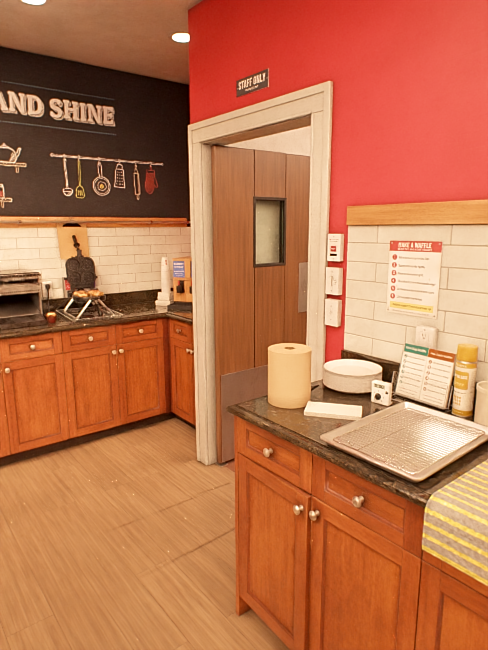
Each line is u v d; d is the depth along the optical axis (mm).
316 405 1696
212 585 2111
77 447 3447
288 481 1587
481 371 1649
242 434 1754
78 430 3378
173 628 1886
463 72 1577
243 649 1790
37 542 2407
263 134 2521
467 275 1645
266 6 2236
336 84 1981
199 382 3108
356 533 1373
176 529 2504
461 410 1618
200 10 2629
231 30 2450
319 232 2137
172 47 3280
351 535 1392
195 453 3345
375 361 1979
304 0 2056
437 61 1640
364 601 1392
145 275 4155
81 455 3326
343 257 2068
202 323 2983
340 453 1374
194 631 1871
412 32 1697
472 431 1505
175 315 3562
